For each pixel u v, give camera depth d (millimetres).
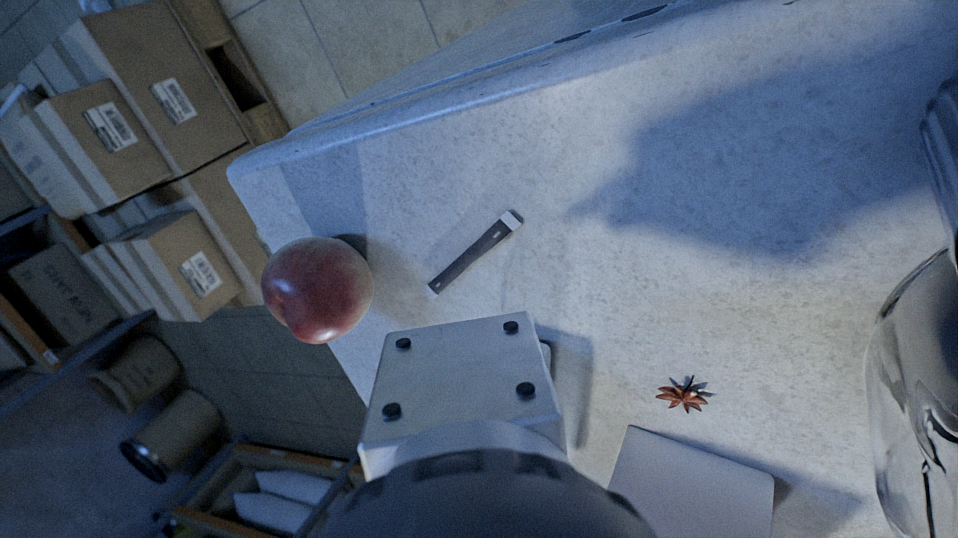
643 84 271
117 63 1255
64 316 2462
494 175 339
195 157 1380
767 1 233
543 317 386
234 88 1632
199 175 1383
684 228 303
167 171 1348
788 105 247
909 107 228
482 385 181
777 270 292
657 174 293
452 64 458
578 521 102
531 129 311
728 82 253
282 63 1497
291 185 429
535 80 296
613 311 356
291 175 423
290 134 493
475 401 173
